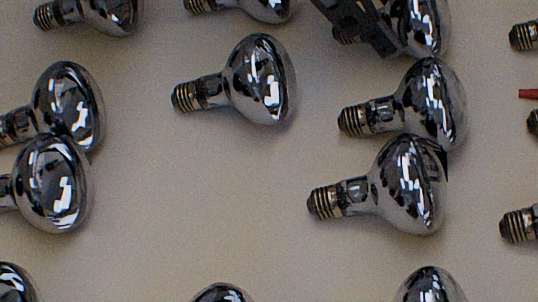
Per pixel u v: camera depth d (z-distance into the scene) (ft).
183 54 3.140
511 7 3.295
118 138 2.934
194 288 2.637
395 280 2.658
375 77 3.087
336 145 2.924
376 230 2.750
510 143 2.940
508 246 2.726
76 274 2.658
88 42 3.175
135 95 3.035
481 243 2.731
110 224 2.753
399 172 2.555
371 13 2.912
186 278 2.654
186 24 3.222
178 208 2.786
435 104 2.722
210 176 2.852
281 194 2.817
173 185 2.833
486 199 2.818
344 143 2.928
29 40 3.184
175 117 2.982
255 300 2.618
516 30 3.109
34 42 3.178
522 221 2.662
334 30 3.123
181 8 3.269
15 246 2.708
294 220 2.766
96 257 2.690
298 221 2.764
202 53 3.142
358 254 2.704
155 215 2.772
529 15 3.274
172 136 2.939
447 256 2.704
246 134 2.945
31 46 3.167
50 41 3.180
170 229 2.745
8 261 2.680
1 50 3.158
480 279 2.664
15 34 3.202
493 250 2.718
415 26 2.948
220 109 3.002
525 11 3.285
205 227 2.750
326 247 2.716
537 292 2.643
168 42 3.172
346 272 2.671
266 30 3.206
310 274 2.666
